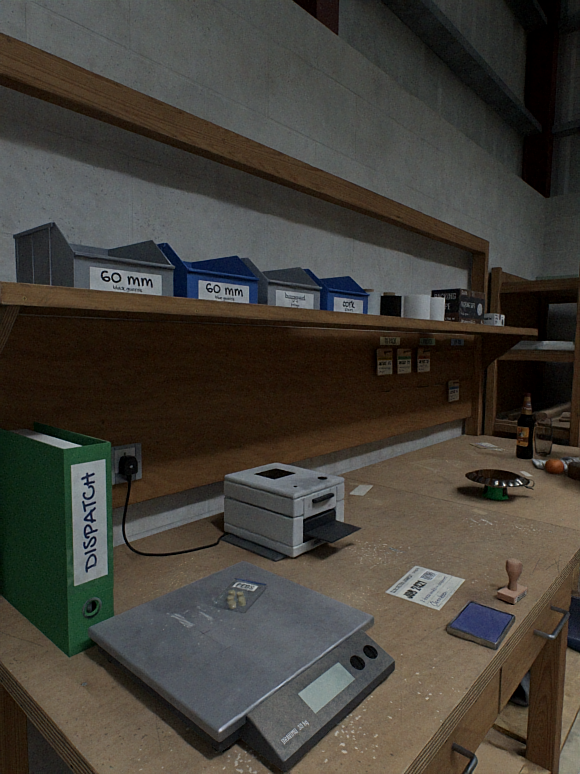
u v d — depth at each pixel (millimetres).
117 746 593
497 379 2979
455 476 1819
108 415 1102
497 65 3213
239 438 1401
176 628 750
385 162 1956
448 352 2381
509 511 1445
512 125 3402
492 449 2293
